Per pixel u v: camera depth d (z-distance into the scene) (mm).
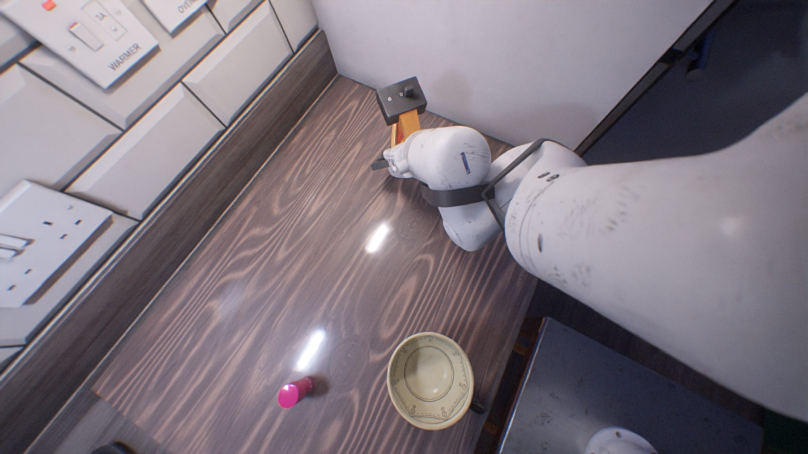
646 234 98
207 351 460
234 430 422
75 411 437
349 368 447
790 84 698
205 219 513
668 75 878
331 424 422
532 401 463
